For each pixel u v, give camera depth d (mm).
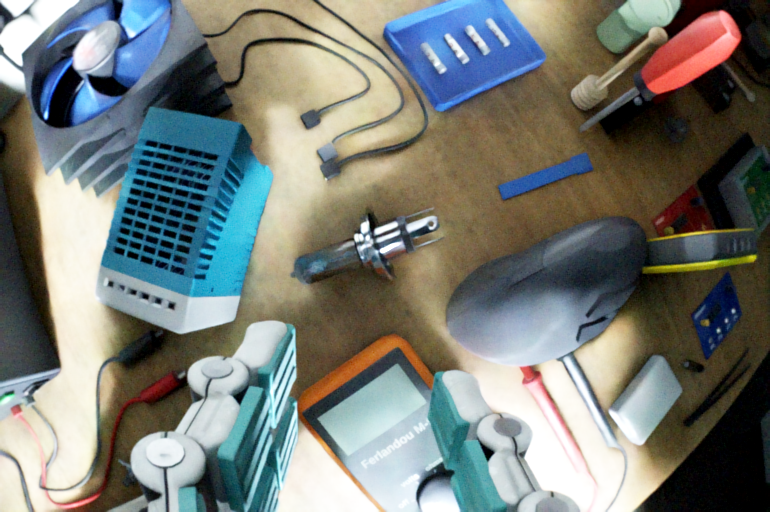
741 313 297
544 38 294
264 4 270
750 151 298
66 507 217
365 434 221
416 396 226
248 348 102
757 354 300
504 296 220
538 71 290
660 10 223
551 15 297
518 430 98
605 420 262
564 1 301
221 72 263
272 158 262
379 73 275
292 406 122
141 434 236
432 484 214
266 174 241
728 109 319
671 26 296
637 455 275
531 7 296
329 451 223
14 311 196
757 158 281
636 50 210
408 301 264
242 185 200
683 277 291
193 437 69
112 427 233
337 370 238
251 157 201
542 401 257
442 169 274
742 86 318
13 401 191
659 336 284
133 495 229
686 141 304
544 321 218
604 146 291
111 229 162
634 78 202
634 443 275
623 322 281
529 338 227
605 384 275
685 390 284
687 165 302
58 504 213
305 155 265
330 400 221
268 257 257
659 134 300
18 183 235
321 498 247
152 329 244
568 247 201
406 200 269
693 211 296
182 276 164
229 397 82
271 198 260
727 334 295
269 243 258
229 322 251
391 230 233
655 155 297
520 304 216
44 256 236
